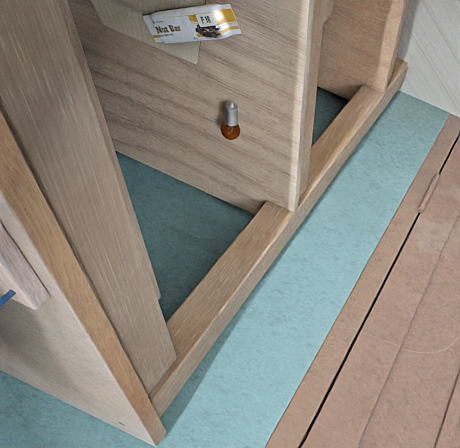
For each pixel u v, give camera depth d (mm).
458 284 761
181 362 515
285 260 697
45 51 224
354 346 645
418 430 613
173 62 551
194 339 532
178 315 544
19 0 203
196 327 541
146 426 465
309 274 692
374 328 667
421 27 887
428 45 906
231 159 634
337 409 592
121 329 387
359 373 625
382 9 760
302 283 681
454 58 906
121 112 648
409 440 604
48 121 241
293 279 682
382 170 849
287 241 687
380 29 784
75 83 247
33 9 210
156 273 641
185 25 485
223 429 548
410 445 600
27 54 216
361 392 611
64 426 515
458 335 707
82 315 300
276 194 652
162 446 525
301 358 617
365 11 772
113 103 640
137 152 698
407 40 914
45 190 258
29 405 520
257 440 549
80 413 526
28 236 235
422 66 940
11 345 416
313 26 485
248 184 659
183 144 648
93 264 320
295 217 674
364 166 845
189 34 491
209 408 558
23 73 218
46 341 363
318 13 483
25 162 215
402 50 932
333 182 806
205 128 610
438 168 884
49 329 336
